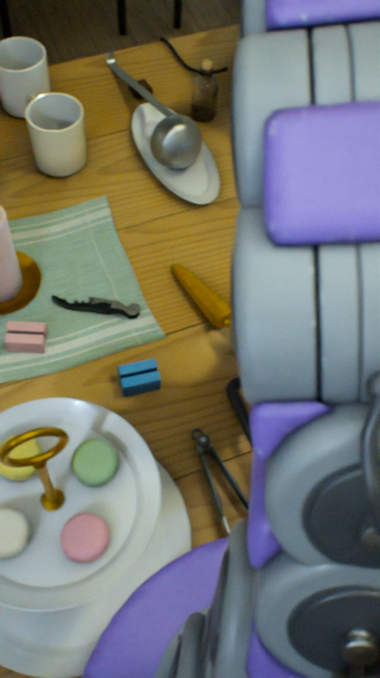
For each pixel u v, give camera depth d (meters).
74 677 0.727
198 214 1.056
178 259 1.011
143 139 1.127
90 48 2.405
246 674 0.354
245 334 0.257
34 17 2.479
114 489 0.671
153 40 2.440
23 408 0.699
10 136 1.125
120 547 0.643
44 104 1.051
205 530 0.811
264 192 0.256
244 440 0.871
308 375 0.260
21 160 1.099
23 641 0.737
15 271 0.930
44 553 0.638
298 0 0.277
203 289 0.953
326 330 0.251
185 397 0.898
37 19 2.474
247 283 0.254
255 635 0.337
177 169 1.096
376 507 0.258
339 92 0.253
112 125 1.147
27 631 0.743
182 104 1.179
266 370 0.261
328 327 0.251
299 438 0.275
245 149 0.261
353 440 0.262
